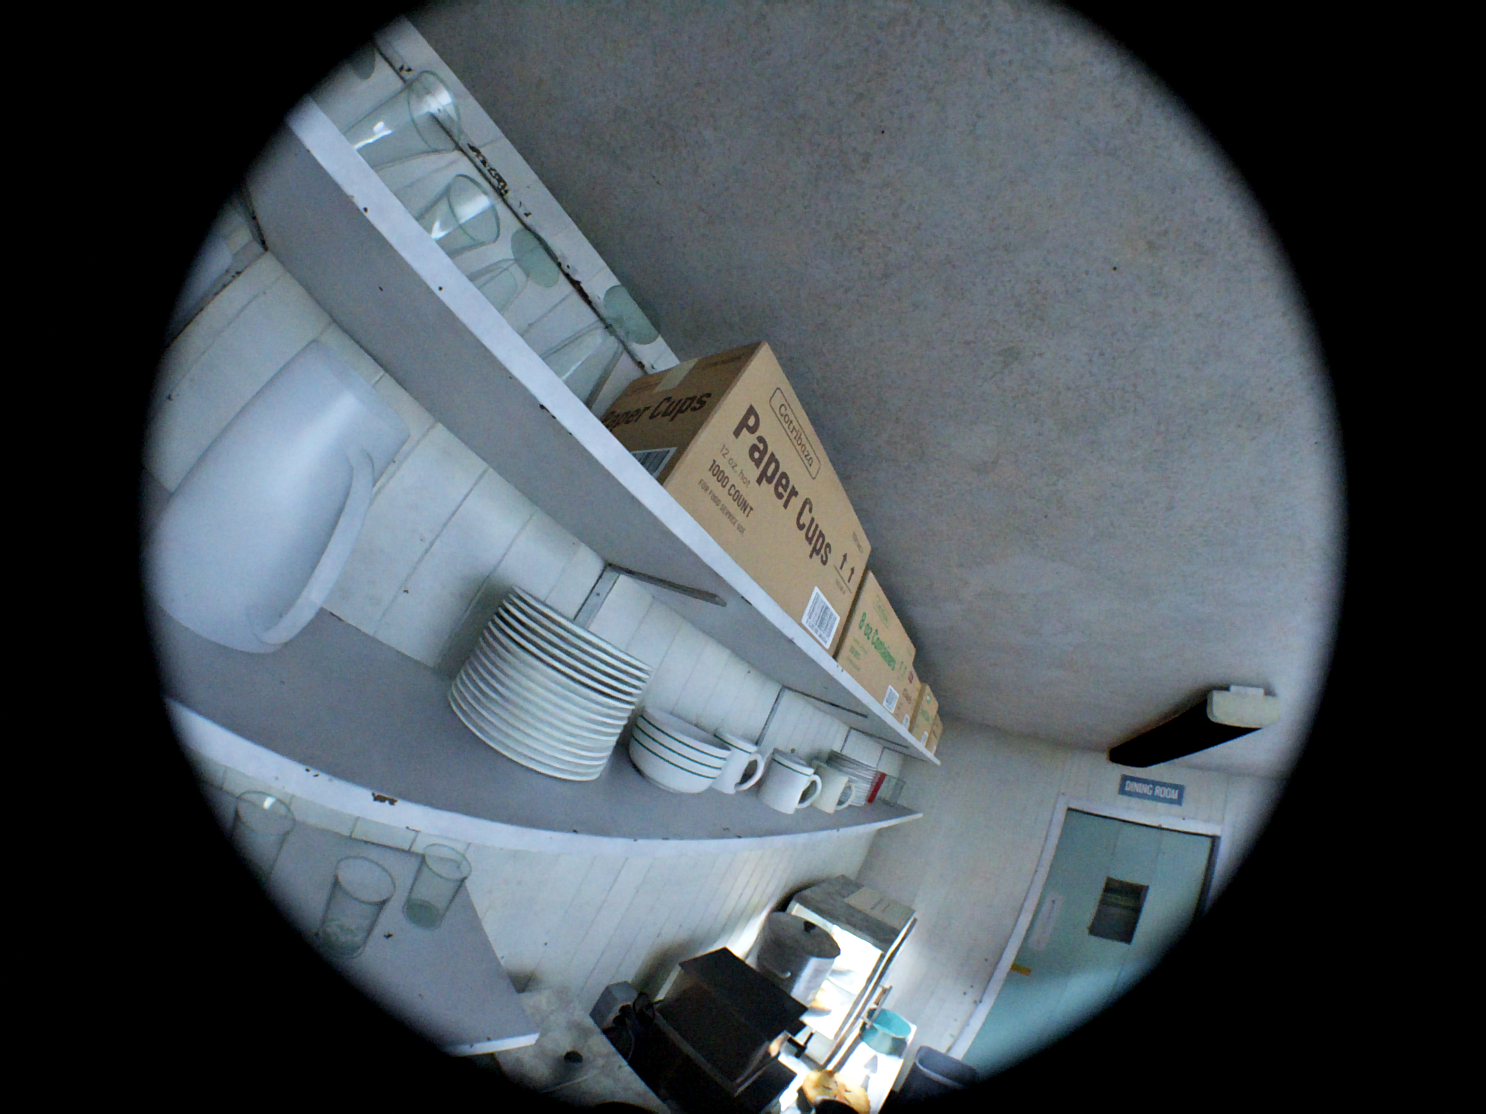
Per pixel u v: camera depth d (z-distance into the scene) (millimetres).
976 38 152
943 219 296
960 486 591
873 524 806
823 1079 526
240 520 219
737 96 266
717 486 359
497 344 190
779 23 195
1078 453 421
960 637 1086
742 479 385
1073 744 1614
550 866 484
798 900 1063
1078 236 239
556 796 281
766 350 400
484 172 349
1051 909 1184
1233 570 374
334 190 109
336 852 234
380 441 331
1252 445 250
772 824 515
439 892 293
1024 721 1596
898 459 612
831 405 584
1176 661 625
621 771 447
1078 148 182
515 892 432
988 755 1909
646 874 642
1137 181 172
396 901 237
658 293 537
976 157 234
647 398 471
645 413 440
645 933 634
